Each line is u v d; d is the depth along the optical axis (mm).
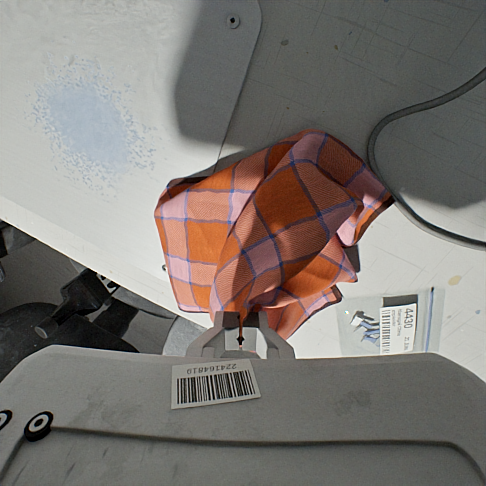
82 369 101
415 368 99
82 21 168
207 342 130
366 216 179
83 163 224
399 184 166
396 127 151
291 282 175
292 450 75
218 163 194
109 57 175
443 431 77
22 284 1955
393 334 210
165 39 160
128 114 192
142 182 216
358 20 132
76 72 186
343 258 181
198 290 219
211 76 165
